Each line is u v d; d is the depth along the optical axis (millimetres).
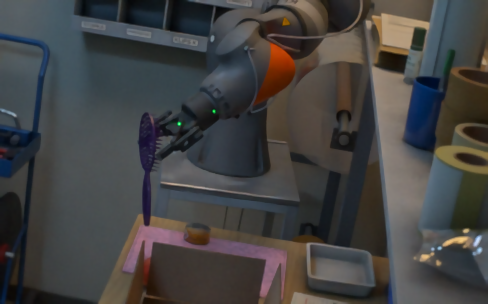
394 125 1660
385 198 1374
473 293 1129
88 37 3496
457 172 1203
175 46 3312
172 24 3455
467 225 1217
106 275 3785
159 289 1927
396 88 1871
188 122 2183
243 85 2194
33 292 3650
